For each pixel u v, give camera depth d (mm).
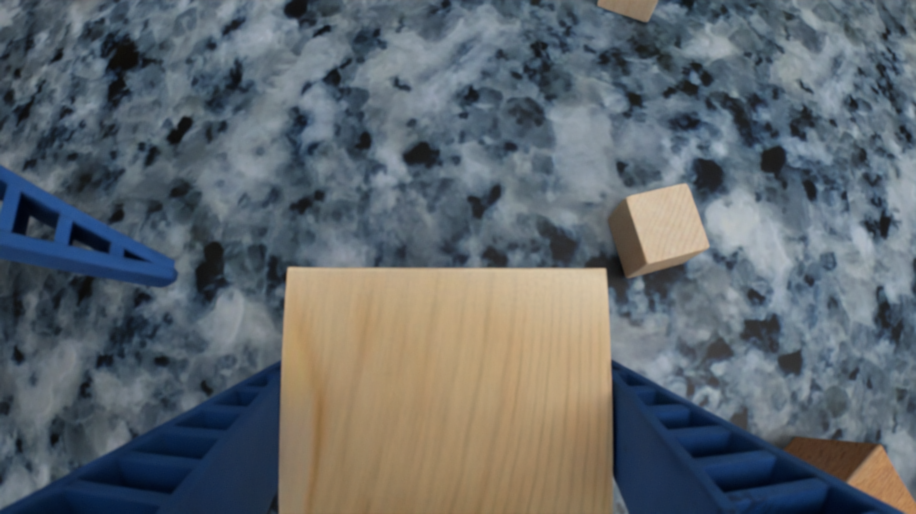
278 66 219
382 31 223
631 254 186
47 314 192
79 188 206
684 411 101
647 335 193
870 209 207
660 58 222
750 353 192
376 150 210
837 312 195
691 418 100
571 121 213
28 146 211
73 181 207
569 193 206
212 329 192
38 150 211
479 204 205
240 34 224
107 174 207
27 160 209
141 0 230
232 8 227
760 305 196
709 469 78
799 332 193
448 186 206
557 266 199
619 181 208
